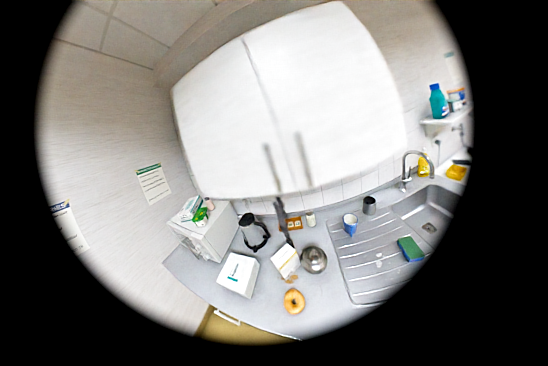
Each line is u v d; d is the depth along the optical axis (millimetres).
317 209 531
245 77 313
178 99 421
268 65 288
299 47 255
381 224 219
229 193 358
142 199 427
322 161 255
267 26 278
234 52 320
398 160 345
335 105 237
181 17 469
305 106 264
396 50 302
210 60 354
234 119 331
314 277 176
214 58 347
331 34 218
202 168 392
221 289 187
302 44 251
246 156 326
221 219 519
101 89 330
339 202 485
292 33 256
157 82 745
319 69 243
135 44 444
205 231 392
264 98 298
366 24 356
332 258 220
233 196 354
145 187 482
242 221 479
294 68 266
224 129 345
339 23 202
